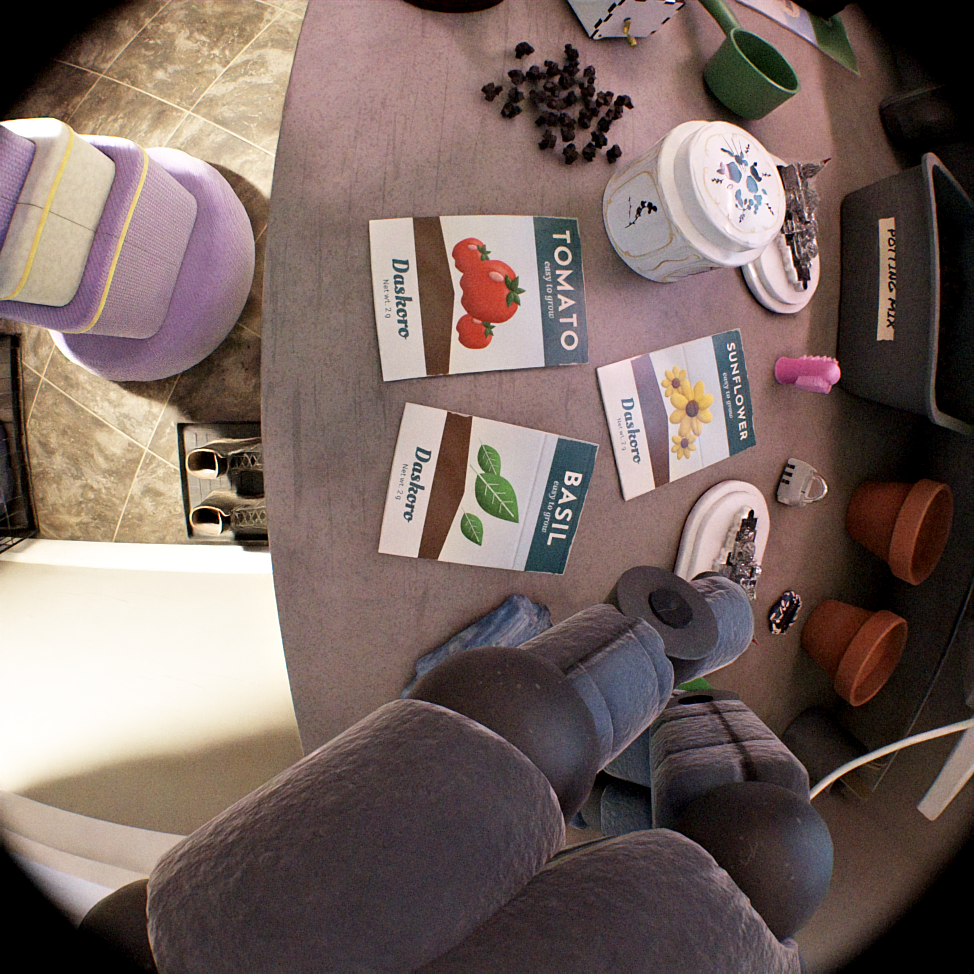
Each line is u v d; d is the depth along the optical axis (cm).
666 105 21.3
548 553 26.1
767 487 29.6
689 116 21.8
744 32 17.3
